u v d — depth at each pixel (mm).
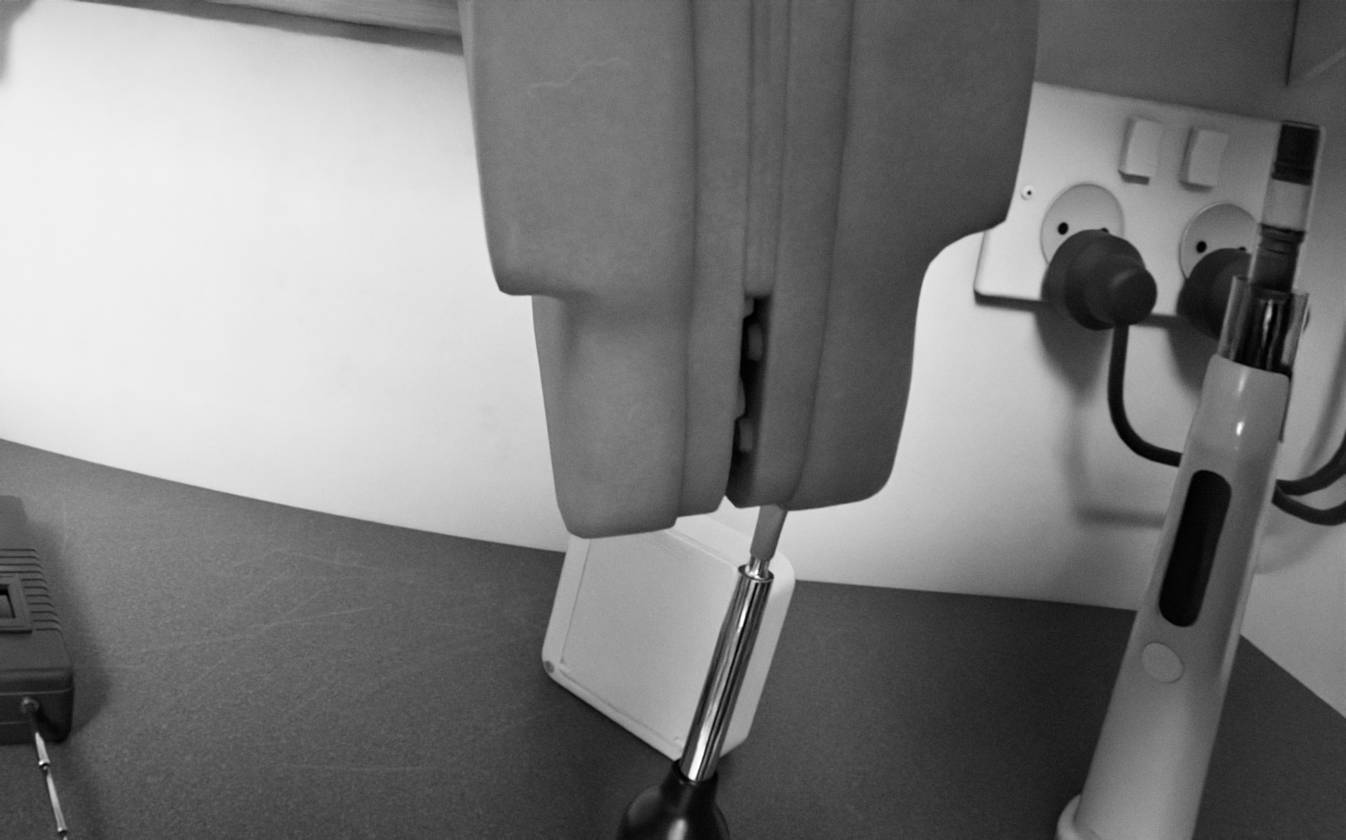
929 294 387
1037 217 369
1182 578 228
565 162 53
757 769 274
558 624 320
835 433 61
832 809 256
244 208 433
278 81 429
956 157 51
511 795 261
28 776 247
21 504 350
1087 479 375
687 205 54
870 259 54
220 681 303
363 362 426
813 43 50
